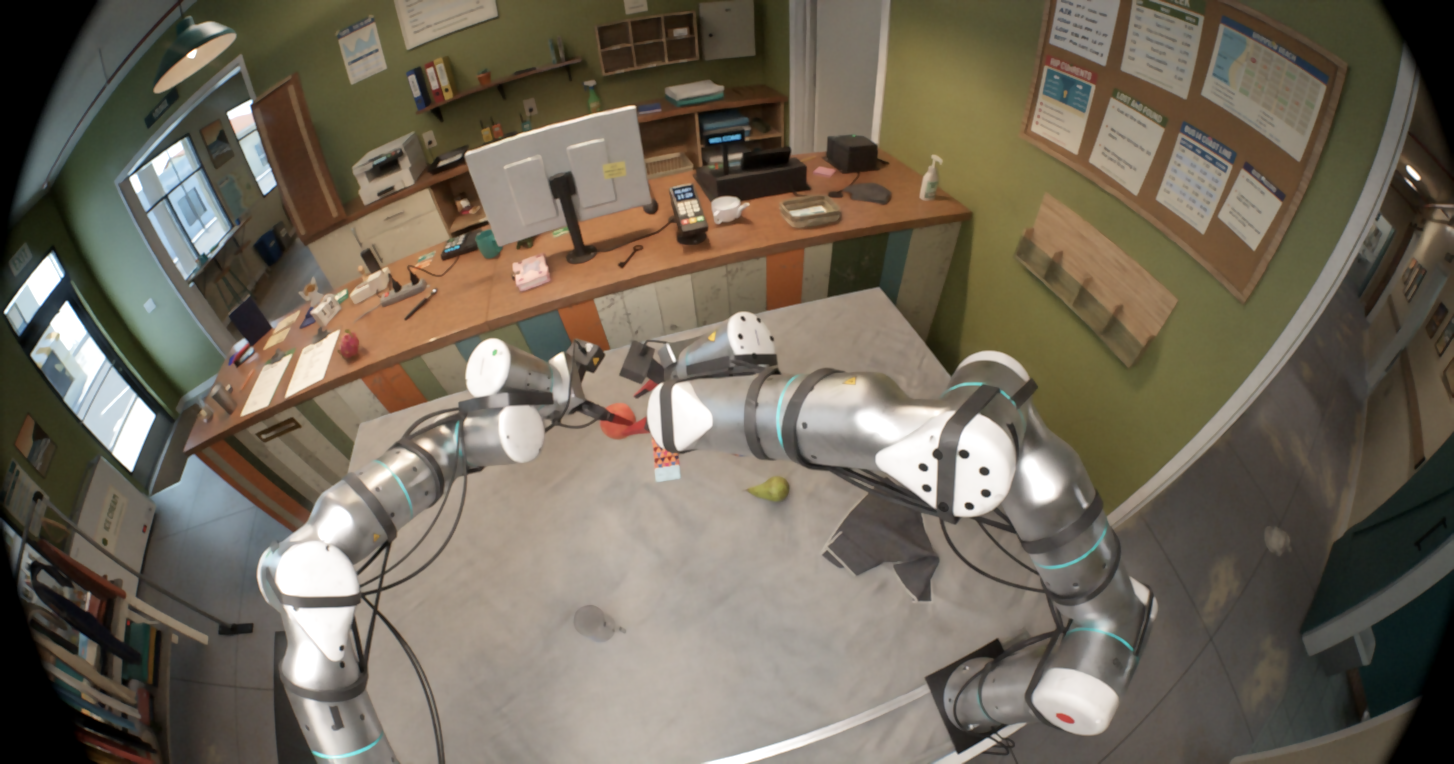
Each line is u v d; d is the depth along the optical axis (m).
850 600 0.854
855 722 0.673
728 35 2.545
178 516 1.581
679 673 0.771
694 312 1.537
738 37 2.574
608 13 2.248
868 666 0.760
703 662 0.786
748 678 0.762
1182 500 1.575
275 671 1.130
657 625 0.837
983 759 1.068
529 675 0.755
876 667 0.757
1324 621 0.694
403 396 1.326
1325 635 0.661
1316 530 1.164
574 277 1.339
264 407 1.055
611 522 0.993
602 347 1.510
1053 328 1.338
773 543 0.949
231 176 3.175
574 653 0.794
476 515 1.002
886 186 1.677
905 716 0.684
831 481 1.041
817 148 2.916
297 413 1.158
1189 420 0.857
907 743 0.647
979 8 1.055
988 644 0.733
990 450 0.328
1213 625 1.125
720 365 0.690
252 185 3.694
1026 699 0.423
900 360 1.280
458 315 1.264
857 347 1.321
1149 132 0.724
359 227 2.235
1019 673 0.484
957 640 0.771
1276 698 0.716
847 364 1.278
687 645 0.809
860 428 0.421
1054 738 1.054
